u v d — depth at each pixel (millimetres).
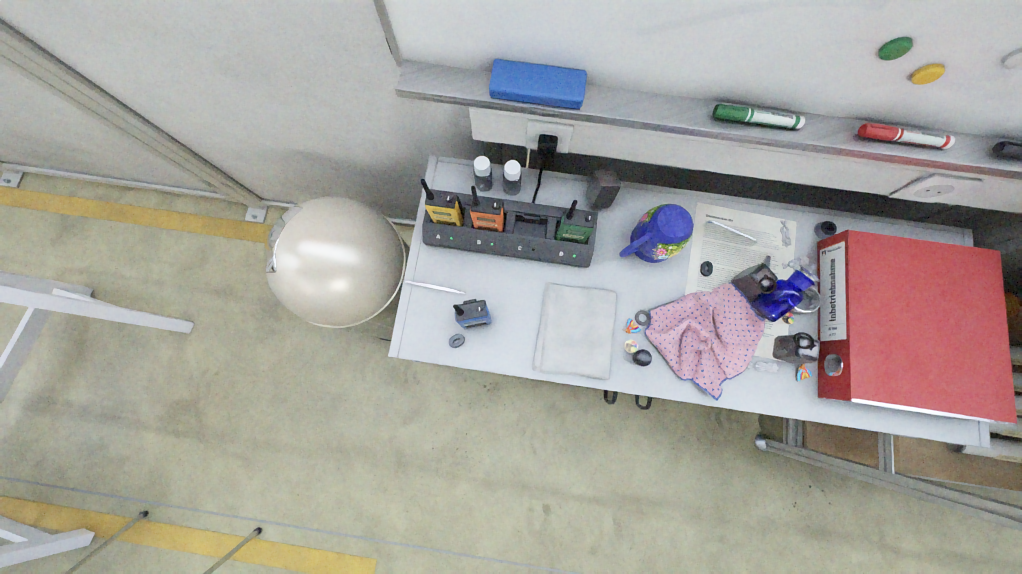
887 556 1422
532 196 840
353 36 677
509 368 769
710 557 1422
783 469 1480
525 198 839
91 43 799
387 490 1467
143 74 877
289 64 772
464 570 1414
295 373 1550
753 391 760
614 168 967
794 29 479
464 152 999
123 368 1555
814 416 751
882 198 921
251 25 687
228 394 1535
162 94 945
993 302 718
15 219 1677
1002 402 684
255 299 1608
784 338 752
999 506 762
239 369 1554
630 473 1478
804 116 608
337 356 1563
